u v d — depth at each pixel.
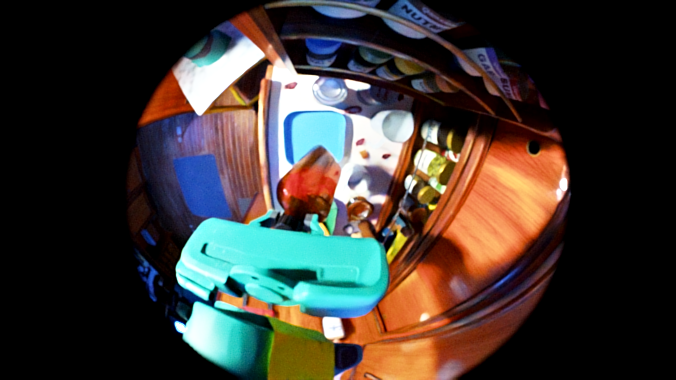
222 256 0.093
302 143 0.416
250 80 0.792
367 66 0.154
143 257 0.532
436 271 0.325
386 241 0.683
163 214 1.158
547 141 0.069
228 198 1.366
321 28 0.055
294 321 0.524
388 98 0.290
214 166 1.123
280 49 0.078
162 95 0.203
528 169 0.119
